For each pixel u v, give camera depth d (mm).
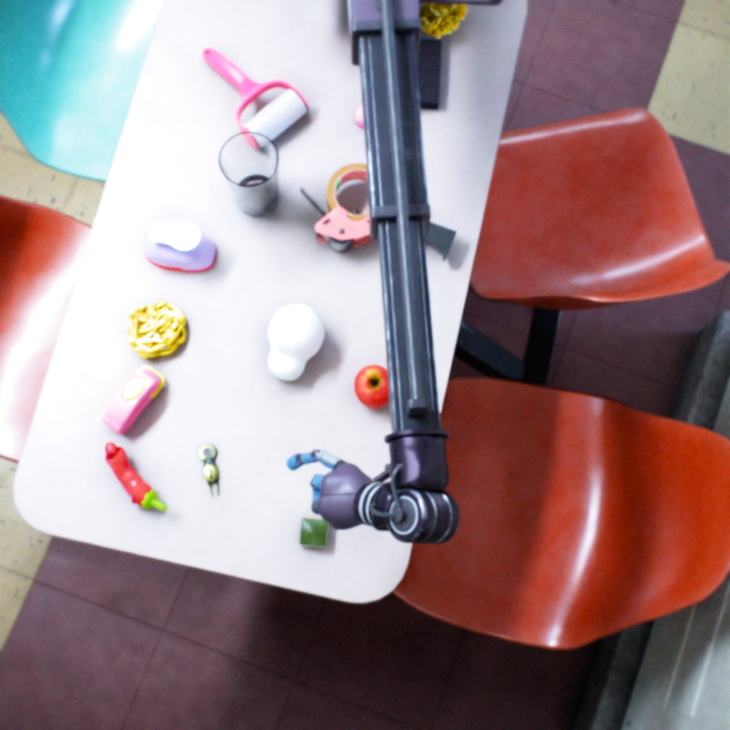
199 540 1651
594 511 1963
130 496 1648
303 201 1790
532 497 1982
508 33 1873
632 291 2030
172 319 1712
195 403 1703
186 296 1746
